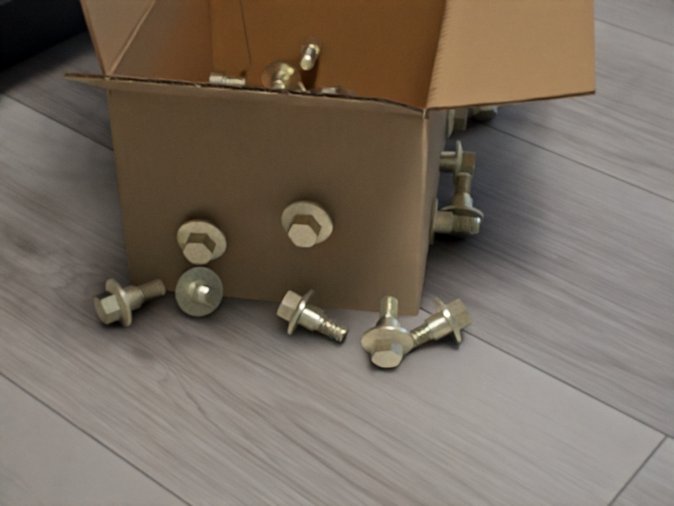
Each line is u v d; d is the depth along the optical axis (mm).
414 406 784
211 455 751
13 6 1100
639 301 865
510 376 805
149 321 848
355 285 844
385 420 774
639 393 793
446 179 983
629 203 957
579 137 1031
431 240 891
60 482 734
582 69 749
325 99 673
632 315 853
